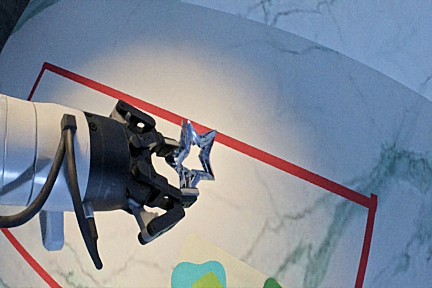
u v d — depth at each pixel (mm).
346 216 558
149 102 715
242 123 663
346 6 577
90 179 208
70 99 758
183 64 742
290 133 640
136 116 318
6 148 148
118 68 769
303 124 644
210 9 801
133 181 264
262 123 657
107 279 575
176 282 558
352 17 591
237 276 548
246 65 717
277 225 575
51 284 579
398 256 505
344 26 626
